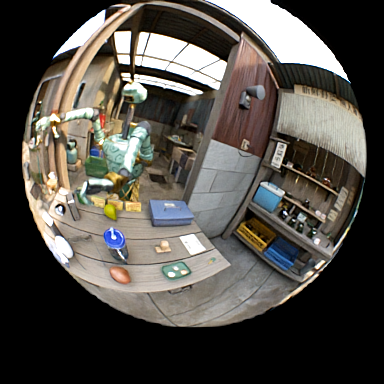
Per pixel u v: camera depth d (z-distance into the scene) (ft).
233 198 3.704
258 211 3.382
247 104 2.456
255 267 2.428
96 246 0.663
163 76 8.408
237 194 3.745
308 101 1.954
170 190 7.382
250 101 2.478
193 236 1.633
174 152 9.538
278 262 1.868
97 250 0.616
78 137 4.570
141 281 0.538
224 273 2.292
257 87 1.972
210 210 3.287
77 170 4.370
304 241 1.362
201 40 3.076
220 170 2.871
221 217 3.816
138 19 0.994
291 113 2.634
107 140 1.806
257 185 3.662
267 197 3.240
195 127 10.522
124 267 0.632
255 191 3.698
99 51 2.771
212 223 3.678
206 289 1.546
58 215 0.477
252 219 4.628
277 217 2.753
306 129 2.167
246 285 1.534
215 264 1.099
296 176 3.469
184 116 13.762
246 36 1.852
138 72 7.355
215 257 1.245
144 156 1.871
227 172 3.036
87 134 5.008
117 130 10.759
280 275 1.416
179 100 15.606
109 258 0.629
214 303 0.867
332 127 1.219
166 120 15.746
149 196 5.902
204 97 10.816
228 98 2.294
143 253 0.995
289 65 1.819
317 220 1.851
